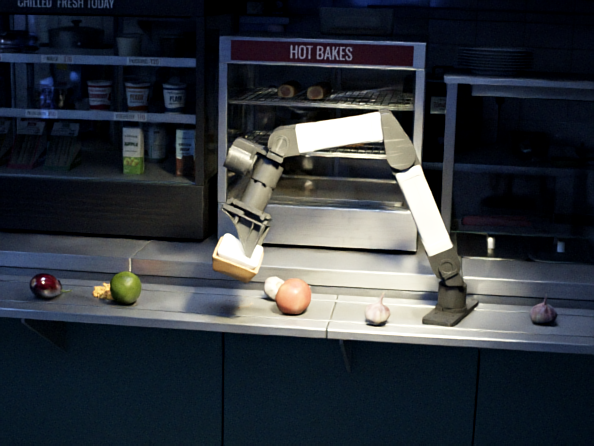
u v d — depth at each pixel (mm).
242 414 2621
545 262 2615
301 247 2703
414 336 2222
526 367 2506
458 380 2534
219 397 2619
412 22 4521
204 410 2631
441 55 4535
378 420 2580
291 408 2601
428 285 2479
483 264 2581
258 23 4339
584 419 2516
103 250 2620
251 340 2576
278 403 2603
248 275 2203
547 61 4486
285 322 2278
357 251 2677
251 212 2285
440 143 4120
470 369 2524
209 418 2634
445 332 2238
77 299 2401
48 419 2690
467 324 2295
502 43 4493
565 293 2443
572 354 2486
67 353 2644
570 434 2529
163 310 2330
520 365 2507
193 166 2758
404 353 2536
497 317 2349
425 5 4499
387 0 4514
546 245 2783
